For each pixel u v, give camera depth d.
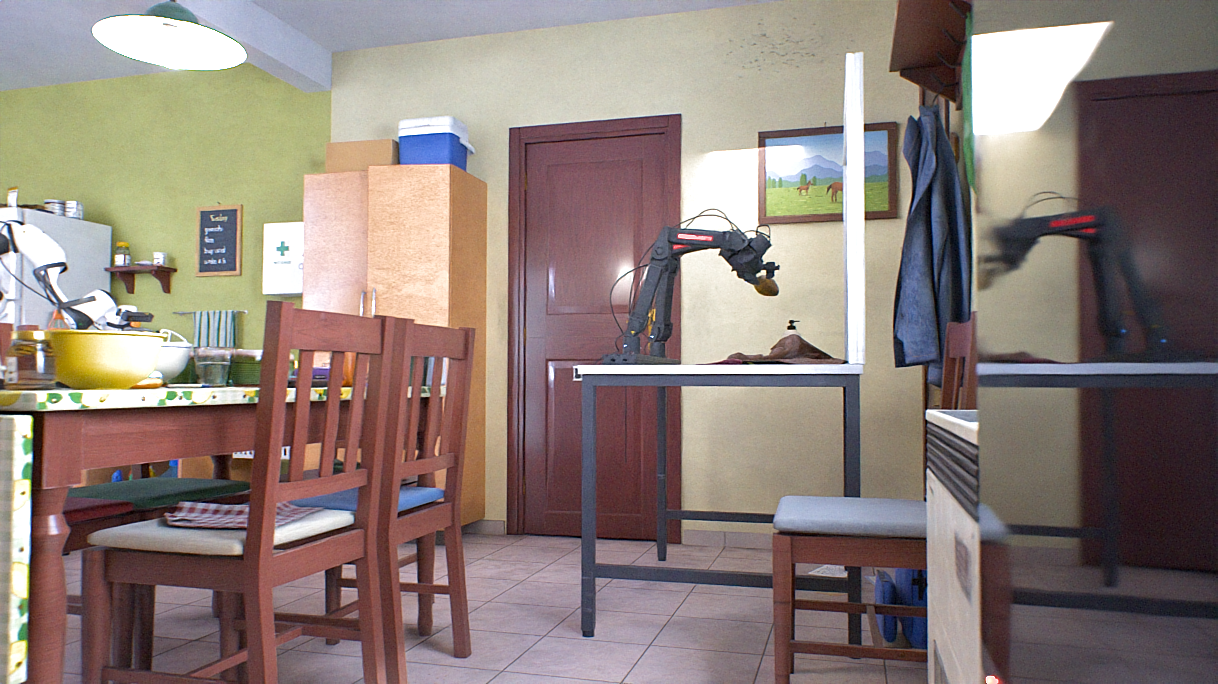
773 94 4.059
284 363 1.655
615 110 4.267
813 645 1.912
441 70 4.533
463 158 4.292
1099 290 0.258
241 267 4.830
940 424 1.229
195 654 2.435
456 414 2.432
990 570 0.465
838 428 3.930
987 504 0.474
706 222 4.125
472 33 4.455
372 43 4.590
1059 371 0.308
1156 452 0.210
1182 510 0.194
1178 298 0.196
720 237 2.952
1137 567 0.225
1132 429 0.228
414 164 4.208
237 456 4.399
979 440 0.502
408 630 2.674
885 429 3.874
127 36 2.156
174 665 2.341
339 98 4.695
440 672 2.289
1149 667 0.217
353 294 4.154
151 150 5.024
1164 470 0.205
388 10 4.181
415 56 4.577
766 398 4.022
